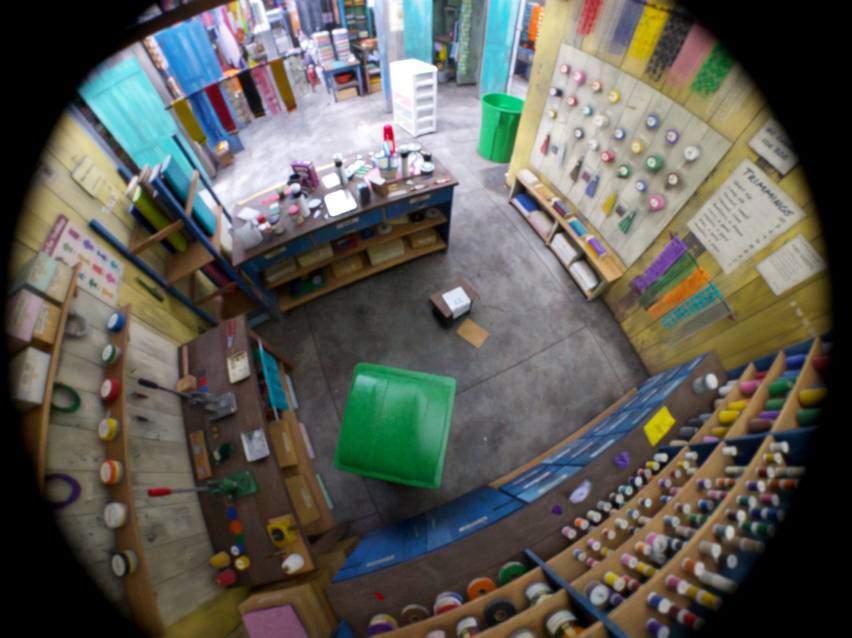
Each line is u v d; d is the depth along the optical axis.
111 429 0.657
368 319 2.334
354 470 1.167
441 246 2.483
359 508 1.726
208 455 1.139
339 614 0.762
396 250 2.351
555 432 1.910
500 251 2.603
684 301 1.492
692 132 0.957
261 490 1.083
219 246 1.528
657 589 0.357
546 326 2.273
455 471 1.831
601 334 2.227
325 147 3.520
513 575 0.826
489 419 1.979
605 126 1.465
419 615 0.745
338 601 0.789
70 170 0.714
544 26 1.380
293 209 1.590
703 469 0.609
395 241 2.340
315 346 2.247
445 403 1.249
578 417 1.945
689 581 0.349
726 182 0.917
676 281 1.424
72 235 0.723
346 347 2.236
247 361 1.345
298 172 1.732
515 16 2.742
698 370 1.134
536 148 2.267
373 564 0.942
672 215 1.336
